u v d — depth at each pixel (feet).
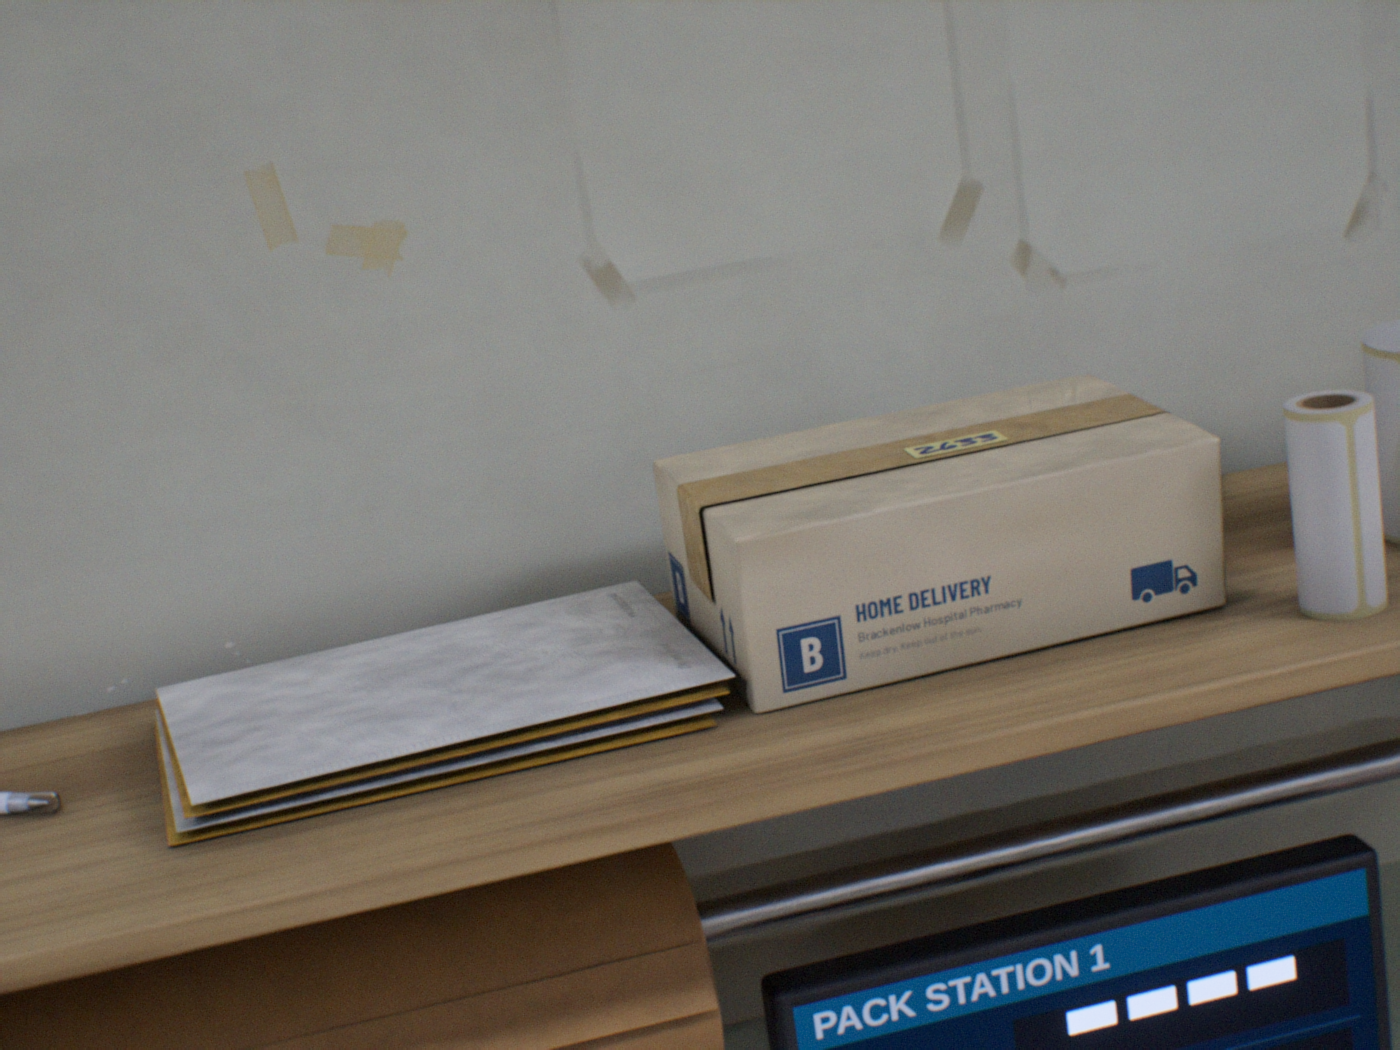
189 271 4.462
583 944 4.218
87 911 3.693
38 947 3.596
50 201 4.379
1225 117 4.848
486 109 4.517
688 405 4.734
